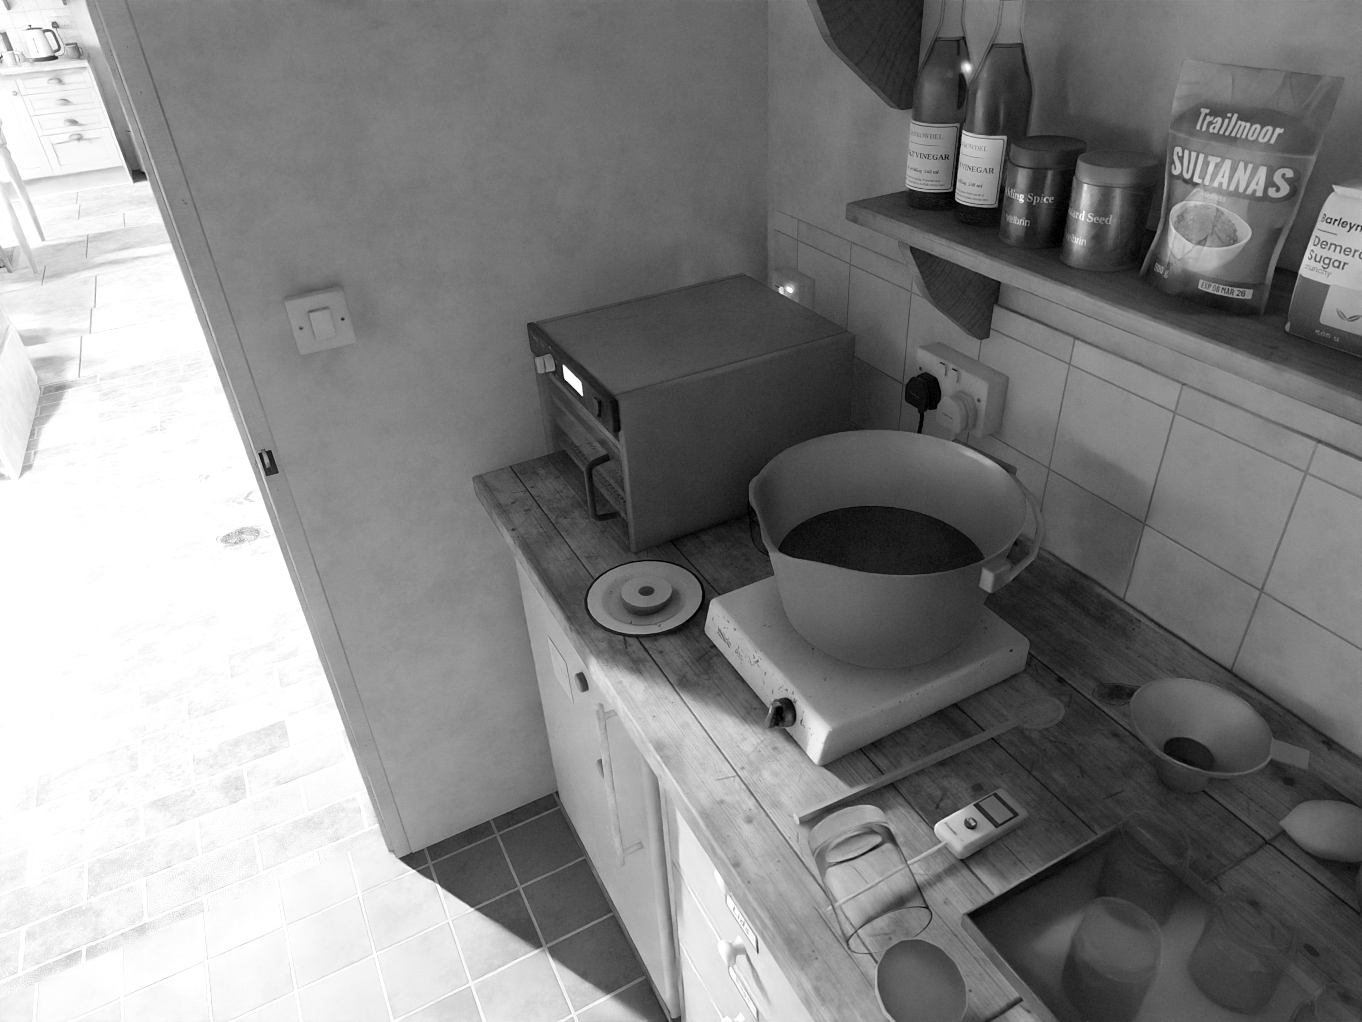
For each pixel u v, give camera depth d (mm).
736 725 1108
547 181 1474
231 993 1798
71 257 5872
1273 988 816
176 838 2109
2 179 7032
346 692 1760
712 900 1235
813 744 1037
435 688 1855
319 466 1523
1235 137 766
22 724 2437
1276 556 984
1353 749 970
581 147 1474
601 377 1301
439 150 1377
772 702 1074
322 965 1836
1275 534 977
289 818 2139
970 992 829
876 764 1048
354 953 1854
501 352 1577
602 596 1304
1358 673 941
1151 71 957
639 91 1474
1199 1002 809
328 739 2337
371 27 1262
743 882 933
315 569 1608
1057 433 1209
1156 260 863
